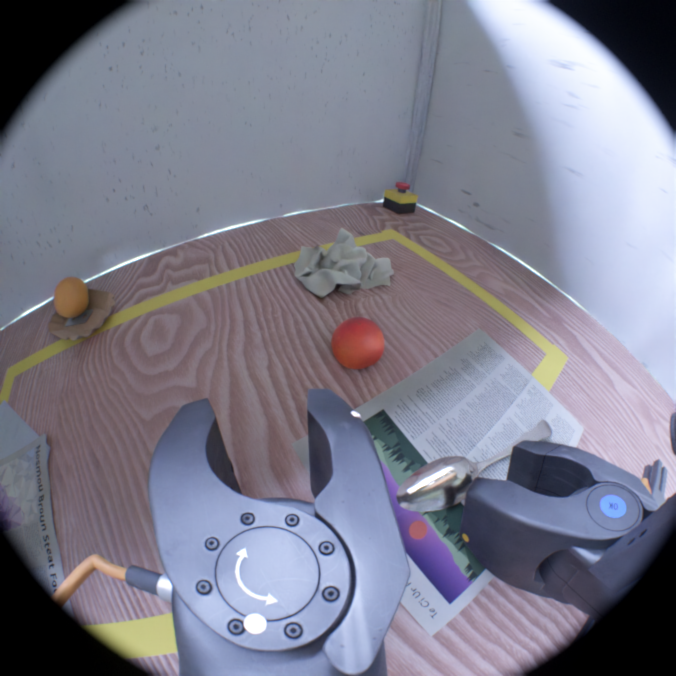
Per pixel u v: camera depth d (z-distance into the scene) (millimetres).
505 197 480
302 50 317
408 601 120
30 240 245
